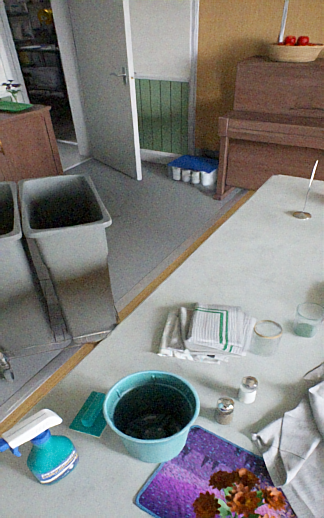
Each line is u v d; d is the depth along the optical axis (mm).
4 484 737
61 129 5024
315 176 2972
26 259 1453
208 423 835
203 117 3503
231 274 1273
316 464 756
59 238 1334
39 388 1714
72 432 823
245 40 2954
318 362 966
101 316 1686
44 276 2398
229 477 591
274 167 3073
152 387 799
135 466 761
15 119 2533
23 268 1401
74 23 3218
